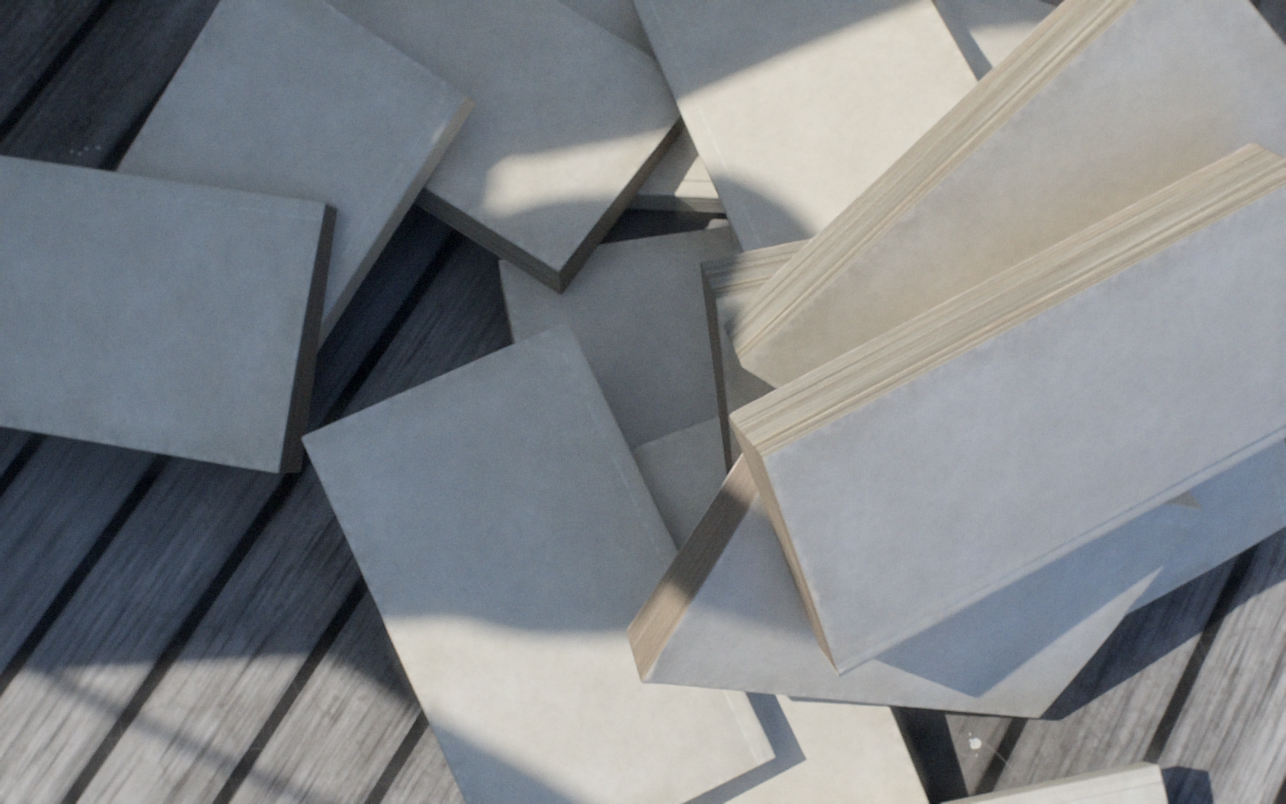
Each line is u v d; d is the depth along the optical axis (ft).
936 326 1.401
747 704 1.766
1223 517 1.824
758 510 1.487
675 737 1.753
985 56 2.003
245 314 1.905
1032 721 1.924
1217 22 1.382
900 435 1.394
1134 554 1.718
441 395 1.796
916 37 1.913
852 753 1.812
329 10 1.947
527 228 1.976
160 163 1.983
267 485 2.020
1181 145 1.471
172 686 1.936
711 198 2.077
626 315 2.024
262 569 1.984
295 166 1.957
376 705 1.929
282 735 1.917
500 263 2.038
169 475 2.024
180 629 1.959
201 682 1.938
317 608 1.968
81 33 2.235
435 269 2.118
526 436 1.795
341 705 1.929
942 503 1.470
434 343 2.083
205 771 1.903
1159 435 1.532
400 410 1.792
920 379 1.363
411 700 1.931
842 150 1.881
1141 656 1.949
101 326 1.929
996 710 1.840
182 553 1.991
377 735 1.917
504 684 1.752
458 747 1.741
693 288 2.045
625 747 1.747
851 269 1.492
